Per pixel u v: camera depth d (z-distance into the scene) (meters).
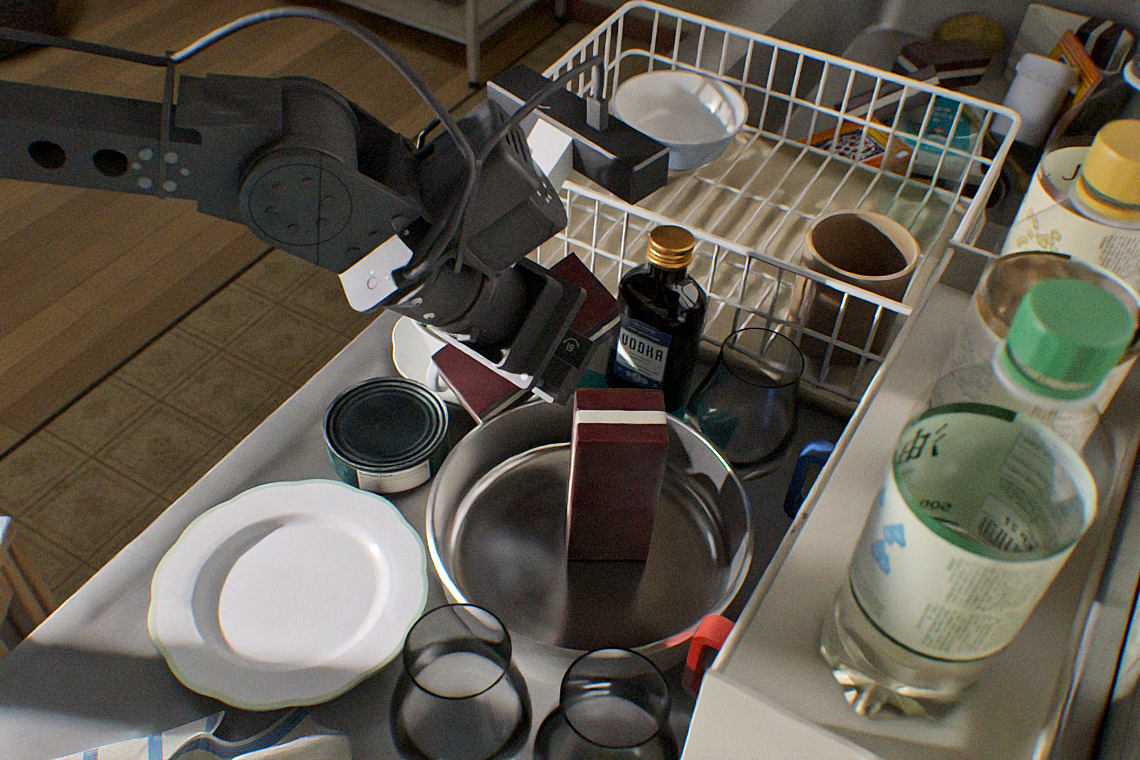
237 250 2.142
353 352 0.821
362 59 2.680
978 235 0.926
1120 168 0.368
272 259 2.127
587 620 0.654
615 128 0.601
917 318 0.583
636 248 0.916
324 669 0.614
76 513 1.679
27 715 0.607
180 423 1.817
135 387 1.871
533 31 2.814
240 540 0.684
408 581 0.659
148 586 0.669
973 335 0.435
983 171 1.372
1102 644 0.569
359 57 2.686
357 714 0.615
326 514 0.697
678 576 0.678
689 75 0.970
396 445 0.718
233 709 0.614
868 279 0.726
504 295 0.618
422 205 0.532
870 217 0.778
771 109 1.332
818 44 1.409
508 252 0.561
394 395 0.750
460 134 0.502
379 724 0.611
